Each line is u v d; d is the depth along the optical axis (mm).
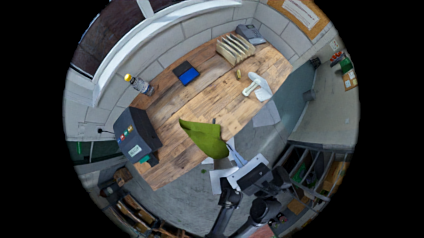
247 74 499
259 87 488
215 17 372
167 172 412
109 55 202
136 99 473
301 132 1062
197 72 482
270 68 511
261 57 524
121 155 1082
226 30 539
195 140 393
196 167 1246
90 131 213
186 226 936
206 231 901
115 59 225
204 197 1150
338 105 392
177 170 416
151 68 429
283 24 336
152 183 393
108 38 904
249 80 493
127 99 436
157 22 253
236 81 490
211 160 1254
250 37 500
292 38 371
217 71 499
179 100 472
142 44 253
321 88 1035
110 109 342
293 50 446
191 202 1122
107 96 275
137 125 321
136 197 1036
